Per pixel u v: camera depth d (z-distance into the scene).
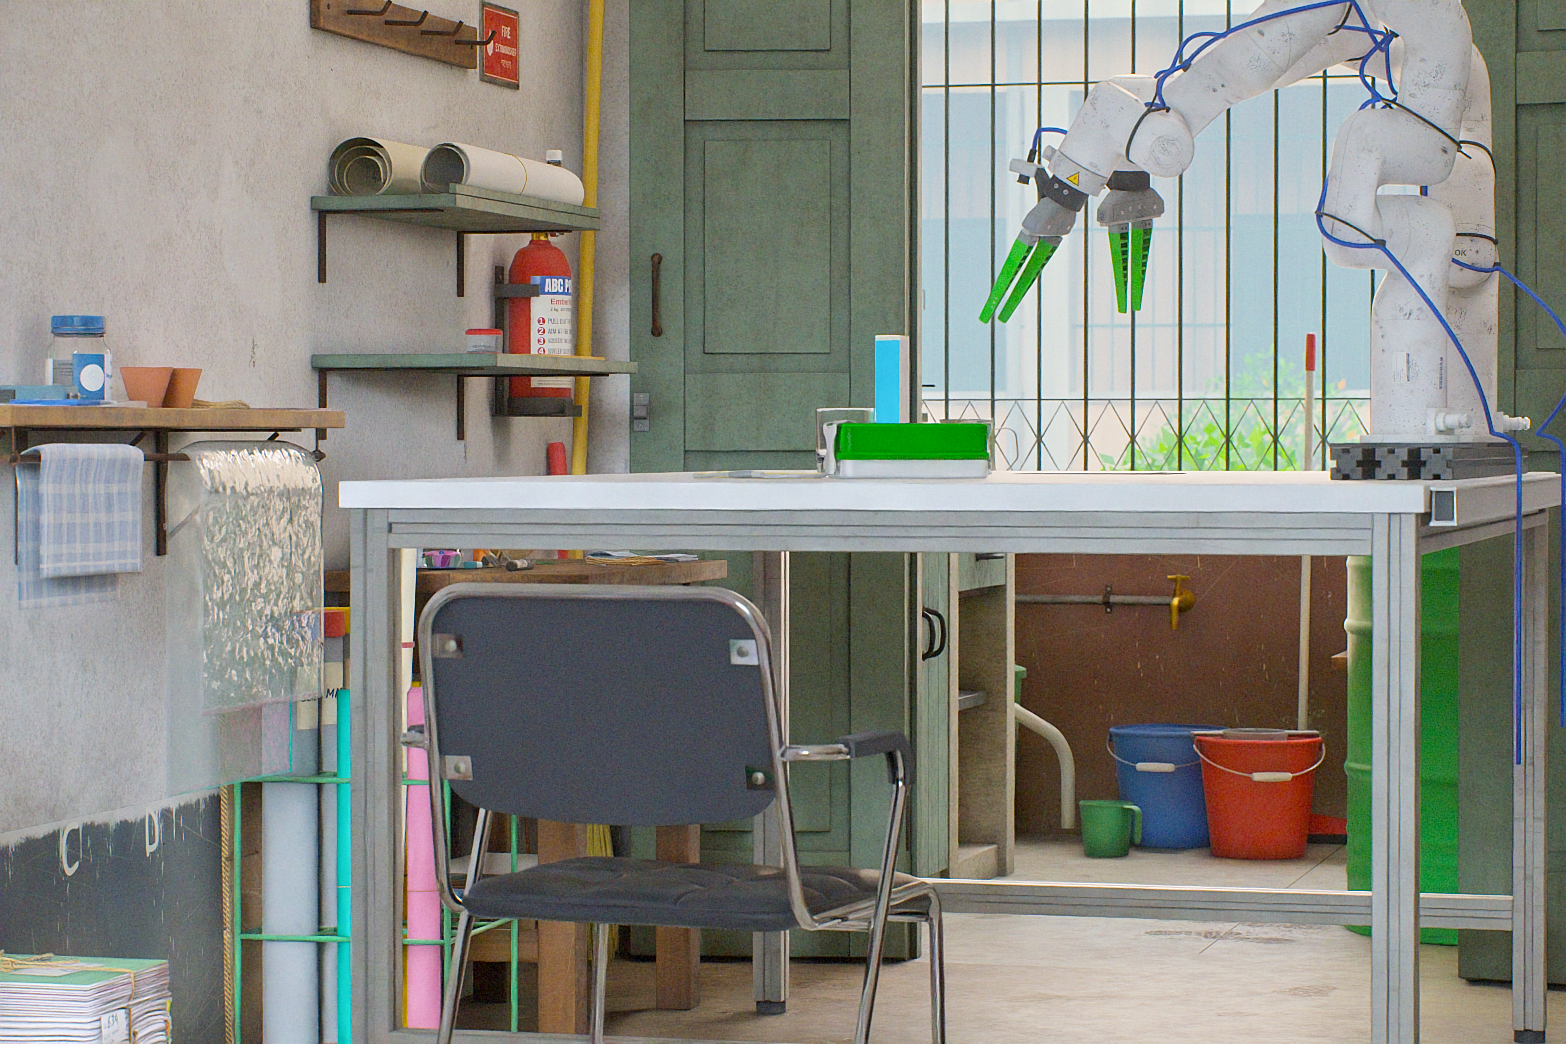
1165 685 9.484
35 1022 4.559
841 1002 6.666
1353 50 5.700
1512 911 6.226
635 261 7.152
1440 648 7.420
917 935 7.226
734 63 7.147
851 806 7.146
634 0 7.144
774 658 6.525
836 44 7.135
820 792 7.155
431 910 5.676
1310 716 9.393
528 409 6.814
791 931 7.157
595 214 6.644
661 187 7.147
